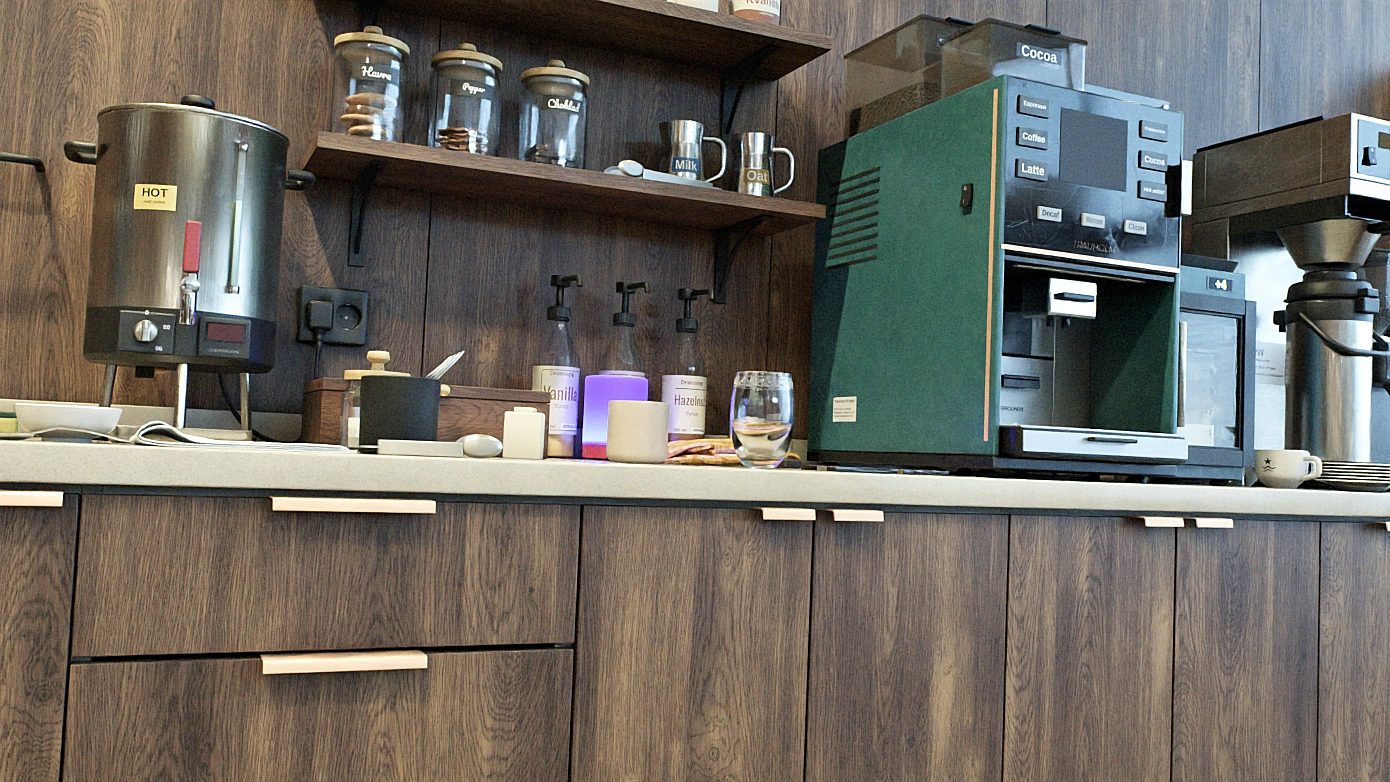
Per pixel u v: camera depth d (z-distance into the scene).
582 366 1.970
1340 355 2.220
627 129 2.017
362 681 1.222
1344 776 1.832
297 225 1.787
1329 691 1.824
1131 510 1.645
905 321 1.822
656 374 2.025
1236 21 2.637
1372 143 2.175
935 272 1.760
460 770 1.261
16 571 1.096
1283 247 2.452
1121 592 1.654
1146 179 1.749
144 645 1.138
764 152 1.989
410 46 1.867
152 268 1.447
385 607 1.234
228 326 1.468
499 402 1.584
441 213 1.879
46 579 1.106
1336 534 1.841
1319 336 2.214
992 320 1.634
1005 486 1.553
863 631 1.476
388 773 1.230
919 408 1.775
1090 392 1.911
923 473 1.595
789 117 2.150
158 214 1.450
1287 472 1.934
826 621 1.455
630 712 1.344
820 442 2.028
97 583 1.123
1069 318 1.743
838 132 2.193
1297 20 2.720
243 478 1.163
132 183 1.455
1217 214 2.413
